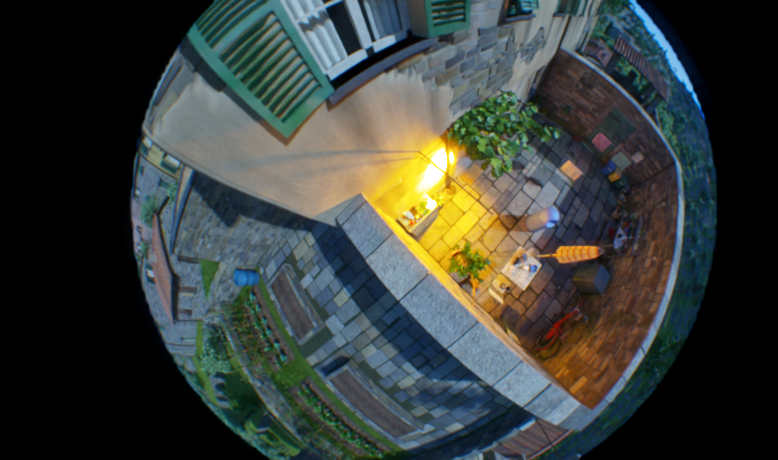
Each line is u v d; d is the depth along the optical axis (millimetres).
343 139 1291
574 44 3610
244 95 471
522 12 1277
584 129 4129
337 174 1512
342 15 1186
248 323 3742
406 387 3016
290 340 3603
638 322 1134
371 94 1155
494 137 2150
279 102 698
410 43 1029
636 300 1499
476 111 2292
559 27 1975
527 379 1132
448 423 2464
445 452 1789
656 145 1926
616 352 1163
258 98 577
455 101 2040
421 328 3512
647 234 2047
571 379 1559
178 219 1351
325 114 1004
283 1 320
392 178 2335
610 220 3456
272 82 583
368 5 723
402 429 2287
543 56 2676
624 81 4358
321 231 4552
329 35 768
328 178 1454
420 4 760
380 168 1952
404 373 3160
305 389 2937
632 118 2321
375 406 2618
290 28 424
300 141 998
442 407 2705
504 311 3513
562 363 2092
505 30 1421
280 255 4493
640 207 2698
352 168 1613
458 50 1361
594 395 833
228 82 353
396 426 2337
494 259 3932
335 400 2889
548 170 4421
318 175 1338
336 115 1077
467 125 2220
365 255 1779
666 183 1750
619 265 2573
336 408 2750
